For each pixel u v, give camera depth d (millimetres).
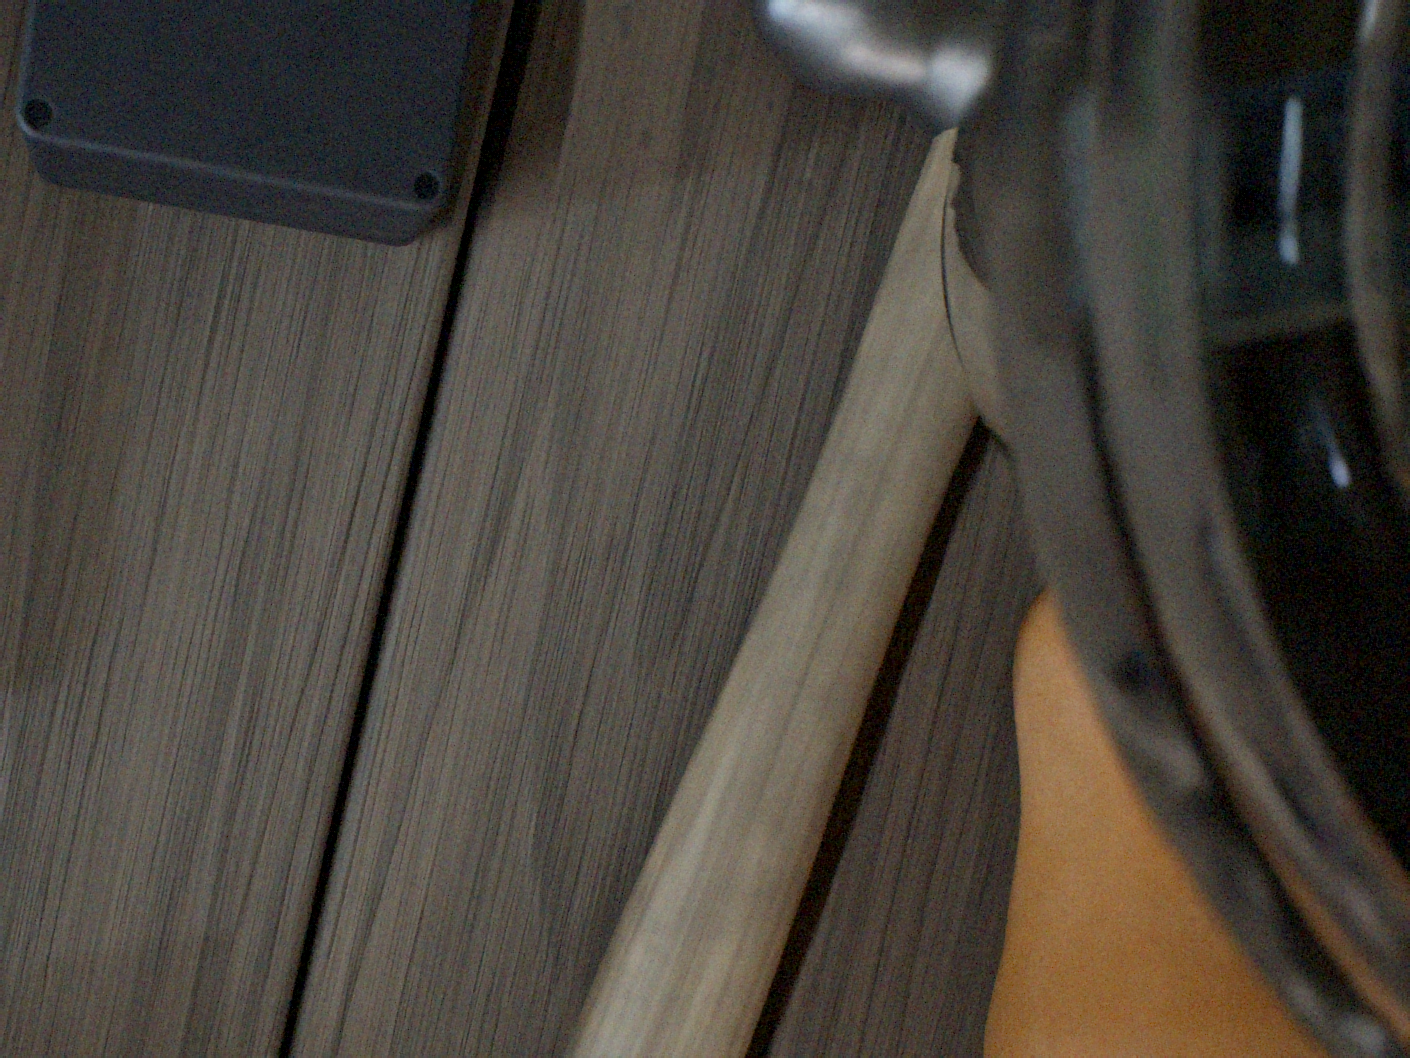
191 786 243
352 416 240
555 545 246
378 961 250
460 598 245
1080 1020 221
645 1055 233
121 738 241
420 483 245
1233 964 210
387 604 251
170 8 204
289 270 237
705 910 232
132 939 245
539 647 248
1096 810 228
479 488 244
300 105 207
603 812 252
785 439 249
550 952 254
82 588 238
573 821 252
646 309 244
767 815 231
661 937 234
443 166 211
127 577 239
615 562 248
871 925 260
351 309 238
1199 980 211
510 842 251
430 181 211
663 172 242
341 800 256
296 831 246
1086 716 231
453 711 247
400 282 239
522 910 252
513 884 252
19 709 239
